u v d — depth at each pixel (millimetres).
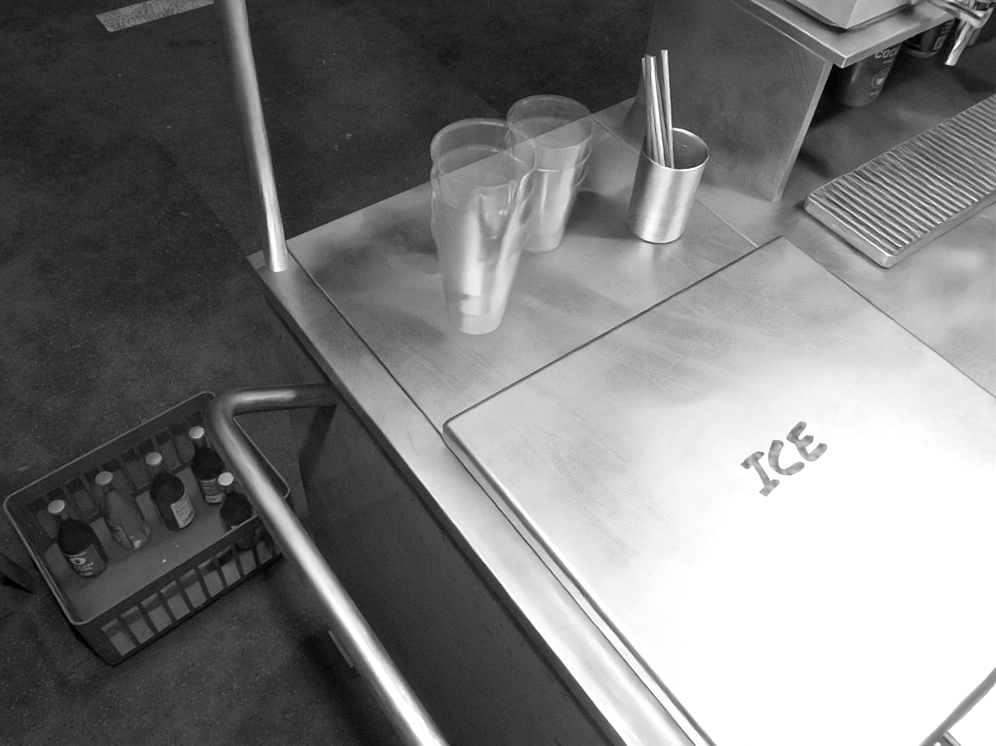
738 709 653
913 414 842
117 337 2039
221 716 1520
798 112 996
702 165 949
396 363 888
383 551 1084
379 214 1028
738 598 709
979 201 1109
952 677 679
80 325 2054
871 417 836
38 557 1549
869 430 826
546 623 724
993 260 1044
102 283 2143
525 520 745
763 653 682
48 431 1865
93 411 1904
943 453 814
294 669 1579
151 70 2717
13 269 2154
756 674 671
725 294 929
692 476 781
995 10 1435
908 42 1311
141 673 1558
